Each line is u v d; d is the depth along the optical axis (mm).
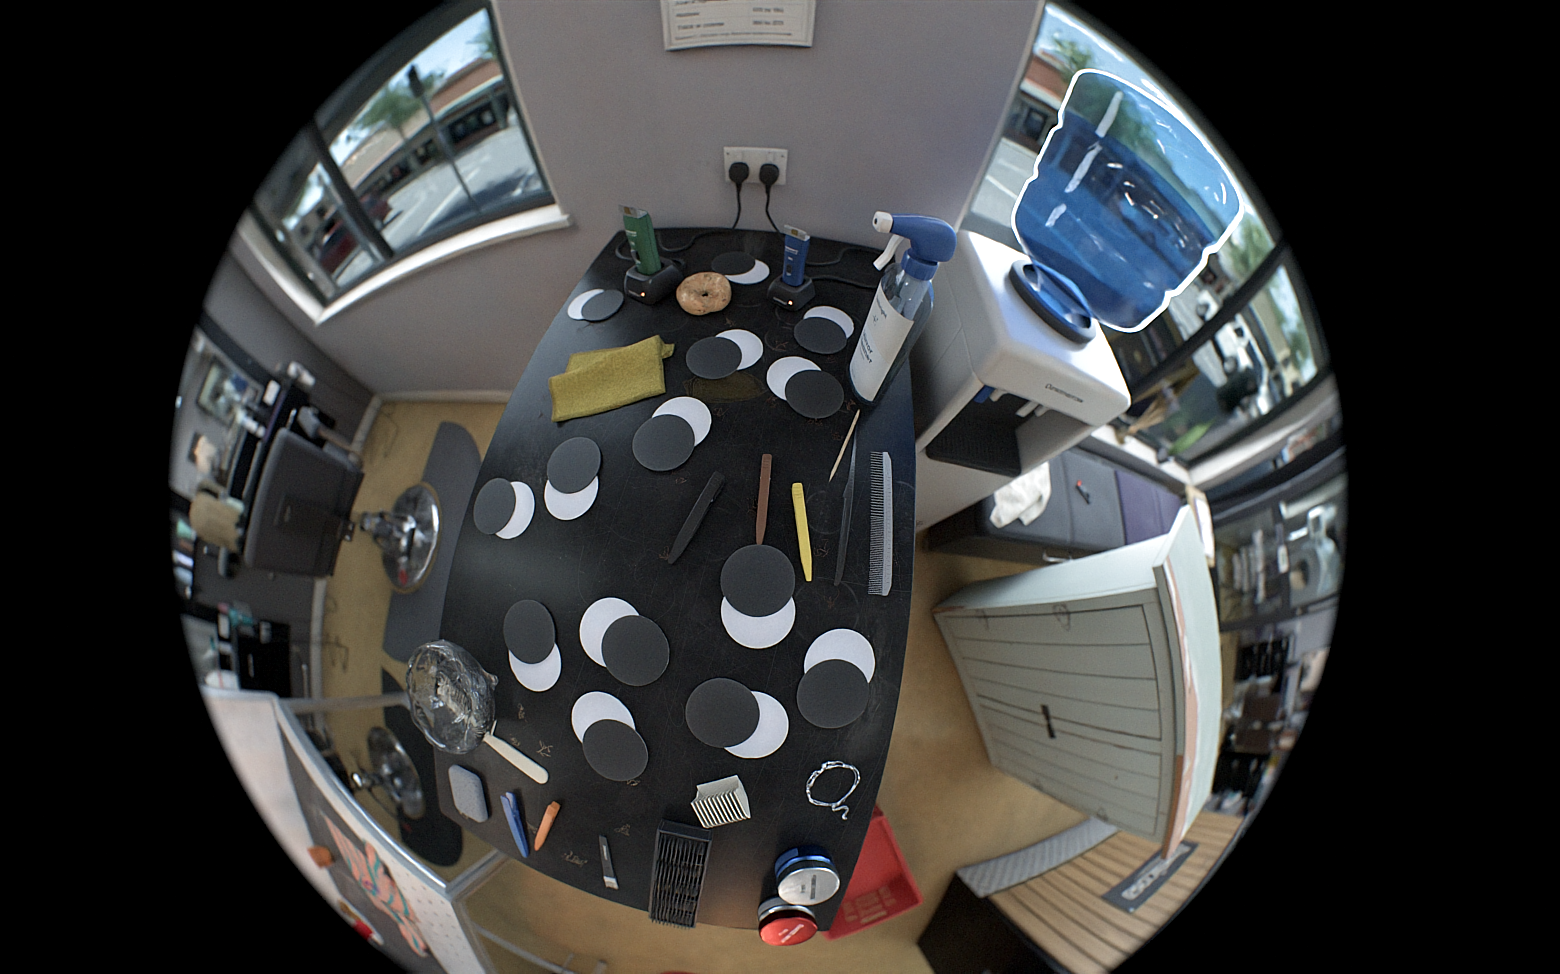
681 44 194
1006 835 806
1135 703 329
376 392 1391
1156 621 299
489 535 377
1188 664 222
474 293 744
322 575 581
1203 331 349
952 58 154
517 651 329
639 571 370
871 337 351
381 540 1182
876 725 319
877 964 540
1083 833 650
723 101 314
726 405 437
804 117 334
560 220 532
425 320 826
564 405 433
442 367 1149
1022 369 361
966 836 835
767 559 370
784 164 426
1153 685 291
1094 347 351
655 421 423
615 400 435
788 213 536
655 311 495
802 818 283
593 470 402
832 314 493
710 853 264
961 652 1007
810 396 438
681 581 368
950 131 289
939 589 1190
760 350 465
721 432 425
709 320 487
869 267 545
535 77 196
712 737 311
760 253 548
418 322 829
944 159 345
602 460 411
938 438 624
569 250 641
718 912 226
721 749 311
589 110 303
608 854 249
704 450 417
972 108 230
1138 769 275
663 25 151
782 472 409
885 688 333
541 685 321
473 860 669
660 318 489
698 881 235
